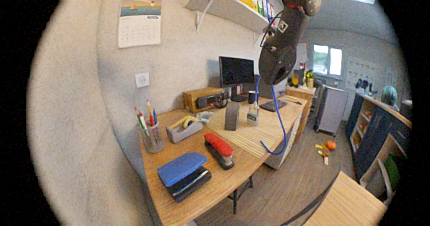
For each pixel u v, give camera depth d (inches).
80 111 6.92
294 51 7.97
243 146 14.23
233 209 24.21
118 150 17.89
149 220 13.50
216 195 7.91
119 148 18.97
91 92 10.48
